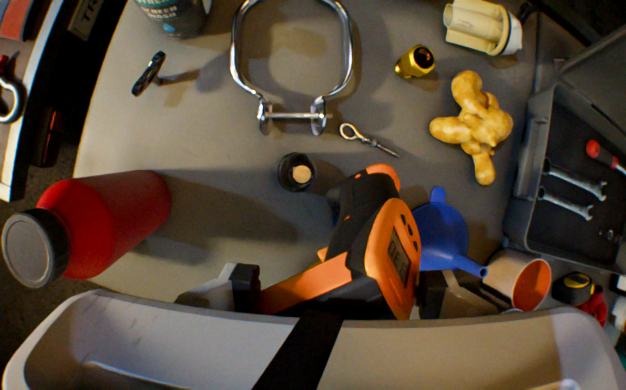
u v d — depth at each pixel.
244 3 0.375
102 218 0.211
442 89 0.440
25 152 0.512
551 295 0.502
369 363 0.090
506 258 0.434
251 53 0.404
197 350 0.094
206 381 0.083
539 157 0.407
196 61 0.396
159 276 0.409
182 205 0.407
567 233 0.460
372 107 0.429
